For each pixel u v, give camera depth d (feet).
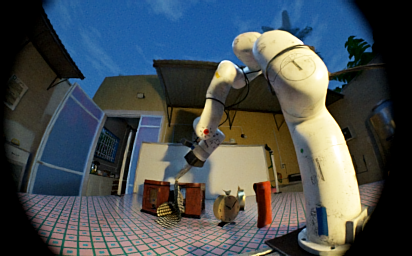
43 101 3.586
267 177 4.020
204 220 1.387
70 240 0.323
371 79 2.922
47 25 1.722
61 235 0.313
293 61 0.444
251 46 1.046
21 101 2.235
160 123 7.691
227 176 4.035
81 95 5.262
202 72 5.141
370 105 3.199
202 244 0.717
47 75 3.588
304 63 0.403
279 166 6.688
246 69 1.552
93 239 0.459
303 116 0.550
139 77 9.837
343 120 5.328
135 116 8.140
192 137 7.055
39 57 2.786
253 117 8.496
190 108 8.457
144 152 4.255
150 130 7.489
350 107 4.730
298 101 0.457
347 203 0.227
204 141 1.604
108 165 10.138
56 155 3.525
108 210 1.192
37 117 3.258
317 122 0.507
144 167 3.972
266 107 8.145
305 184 0.455
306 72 0.389
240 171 4.145
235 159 4.375
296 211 1.123
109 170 9.441
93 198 1.517
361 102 3.846
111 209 1.272
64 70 4.093
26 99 2.511
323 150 0.399
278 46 0.534
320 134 0.437
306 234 0.356
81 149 5.328
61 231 0.349
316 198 0.356
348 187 0.255
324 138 0.412
